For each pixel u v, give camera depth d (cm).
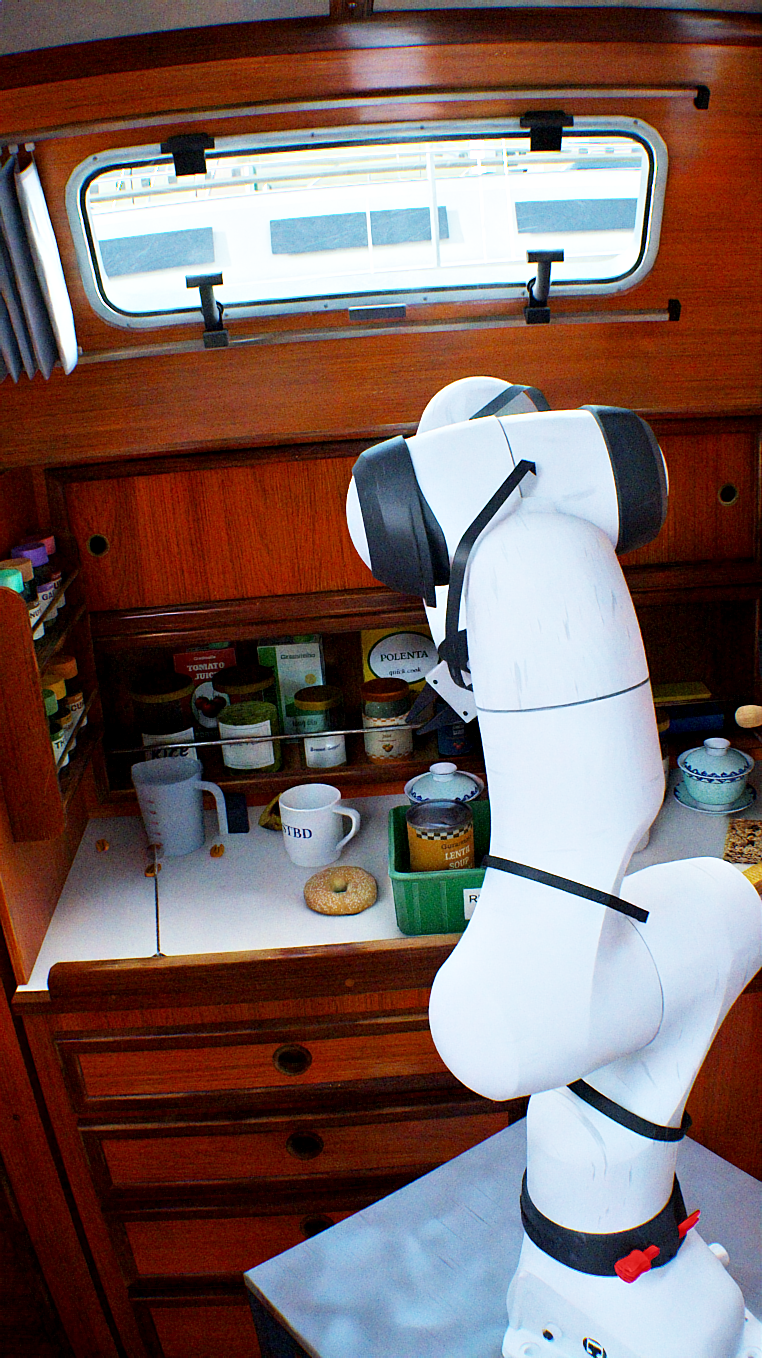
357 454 148.3
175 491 151.6
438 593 116.9
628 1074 78.5
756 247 123.0
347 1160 135.1
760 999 130.1
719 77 106.5
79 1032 127.4
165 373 131.0
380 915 137.1
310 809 153.6
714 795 150.4
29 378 121.5
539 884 70.5
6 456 137.9
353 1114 131.7
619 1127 76.8
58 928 138.2
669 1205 80.9
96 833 161.4
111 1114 132.6
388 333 128.0
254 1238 139.2
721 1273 81.3
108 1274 142.6
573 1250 79.5
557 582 68.4
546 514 71.3
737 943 75.6
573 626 68.4
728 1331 78.5
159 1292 142.8
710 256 123.7
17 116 104.2
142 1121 131.6
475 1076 70.0
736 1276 89.2
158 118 105.3
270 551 155.1
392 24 100.4
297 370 132.4
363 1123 132.3
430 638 180.2
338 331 127.5
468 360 133.2
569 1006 69.2
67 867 150.5
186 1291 143.0
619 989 70.7
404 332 128.1
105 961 123.8
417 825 133.0
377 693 167.7
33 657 120.9
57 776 126.4
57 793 126.4
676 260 124.0
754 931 76.9
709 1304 78.7
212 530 153.7
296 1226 138.7
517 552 69.0
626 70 105.8
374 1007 128.8
